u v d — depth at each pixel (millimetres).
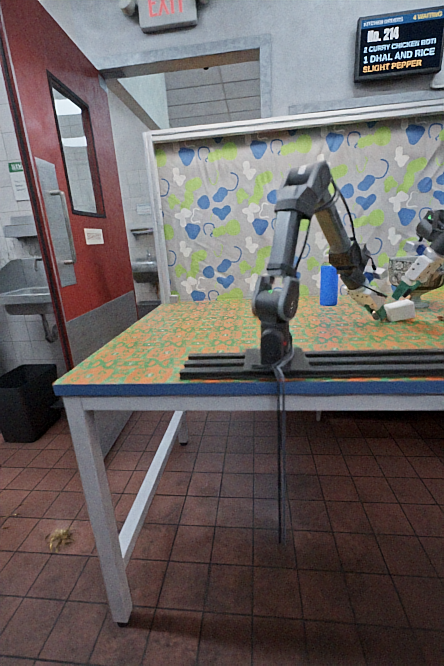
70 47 1505
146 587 1066
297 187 645
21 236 2057
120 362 824
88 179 2008
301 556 1135
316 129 1320
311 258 1472
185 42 1742
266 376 671
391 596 994
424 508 1295
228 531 1250
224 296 1568
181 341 964
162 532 1264
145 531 1273
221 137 1366
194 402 705
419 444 1676
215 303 1496
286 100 1770
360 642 888
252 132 1336
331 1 1623
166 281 1536
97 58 1803
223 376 682
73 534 1276
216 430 1913
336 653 868
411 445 1672
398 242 1413
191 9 1659
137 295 4361
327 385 650
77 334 1462
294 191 641
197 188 1436
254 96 5359
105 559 881
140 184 3934
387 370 639
